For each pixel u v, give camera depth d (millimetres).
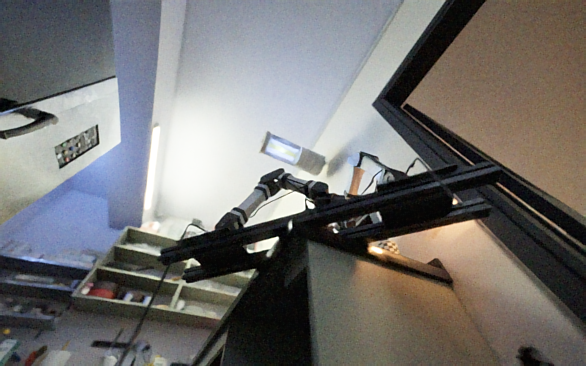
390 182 569
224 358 814
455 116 2403
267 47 1988
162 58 1727
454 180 521
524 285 582
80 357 1981
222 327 958
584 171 2878
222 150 2642
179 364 1930
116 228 2848
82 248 2552
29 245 2253
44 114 864
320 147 2357
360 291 533
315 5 1811
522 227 622
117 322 2232
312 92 2235
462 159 931
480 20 1896
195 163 2753
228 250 745
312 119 2412
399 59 1515
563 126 2497
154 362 1808
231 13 1839
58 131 1018
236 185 2976
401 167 1132
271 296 826
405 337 495
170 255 695
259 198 922
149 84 1773
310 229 590
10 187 904
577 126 2500
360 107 1808
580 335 487
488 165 520
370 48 2000
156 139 2132
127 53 1643
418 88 2218
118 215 2700
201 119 2401
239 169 2815
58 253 2429
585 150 2689
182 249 695
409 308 566
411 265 683
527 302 568
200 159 2717
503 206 676
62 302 2174
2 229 2284
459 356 528
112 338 2140
